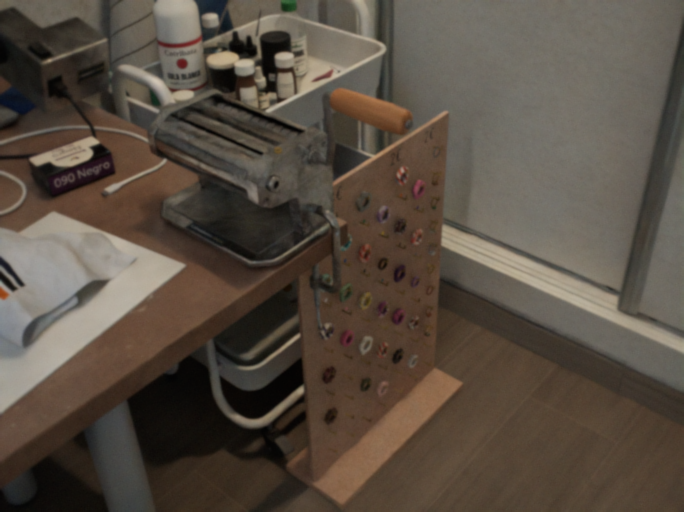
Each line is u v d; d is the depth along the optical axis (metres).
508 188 1.771
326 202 0.952
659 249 1.550
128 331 0.838
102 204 1.034
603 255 1.689
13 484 1.506
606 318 1.670
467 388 1.771
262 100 1.425
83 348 0.818
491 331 1.915
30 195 1.056
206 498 1.558
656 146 1.444
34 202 1.042
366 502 1.541
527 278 1.781
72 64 1.167
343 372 1.487
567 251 1.746
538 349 1.841
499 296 1.843
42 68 1.130
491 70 1.655
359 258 1.360
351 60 1.556
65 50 1.155
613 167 1.575
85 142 1.092
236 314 0.887
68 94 1.151
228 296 0.880
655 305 1.616
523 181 1.735
